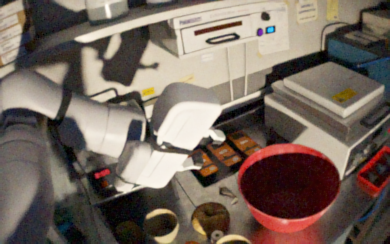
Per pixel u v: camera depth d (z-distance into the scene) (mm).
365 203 677
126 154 330
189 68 923
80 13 679
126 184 333
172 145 387
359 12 1233
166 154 398
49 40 556
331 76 923
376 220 1110
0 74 436
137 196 876
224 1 599
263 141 1034
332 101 773
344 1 1138
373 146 790
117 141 333
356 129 731
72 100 310
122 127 335
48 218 204
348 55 1039
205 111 353
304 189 759
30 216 181
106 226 755
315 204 700
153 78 878
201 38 618
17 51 455
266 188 793
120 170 337
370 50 940
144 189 902
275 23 700
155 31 723
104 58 774
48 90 288
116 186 341
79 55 733
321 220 674
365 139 728
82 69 755
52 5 628
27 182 196
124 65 813
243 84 1061
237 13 634
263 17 660
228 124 1072
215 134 405
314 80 911
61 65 718
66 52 709
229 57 964
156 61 857
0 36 421
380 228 1342
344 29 1223
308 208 714
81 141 317
